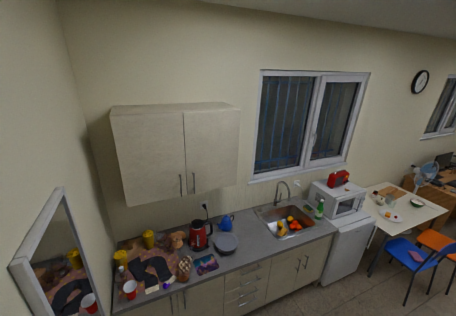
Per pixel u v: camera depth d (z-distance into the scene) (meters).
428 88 2.736
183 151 1.353
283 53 1.721
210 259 1.640
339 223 2.142
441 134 3.413
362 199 2.226
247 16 1.498
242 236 1.872
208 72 1.539
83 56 1.221
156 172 1.334
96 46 1.227
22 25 0.703
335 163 2.595
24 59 0.685
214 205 2.048
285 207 2.304
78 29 1.168
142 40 1.305
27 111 0.658
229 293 1.748
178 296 1.510
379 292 2.350
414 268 2.126
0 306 0.441
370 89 2.302
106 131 1.420
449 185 3.122
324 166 2.506
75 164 1.042
